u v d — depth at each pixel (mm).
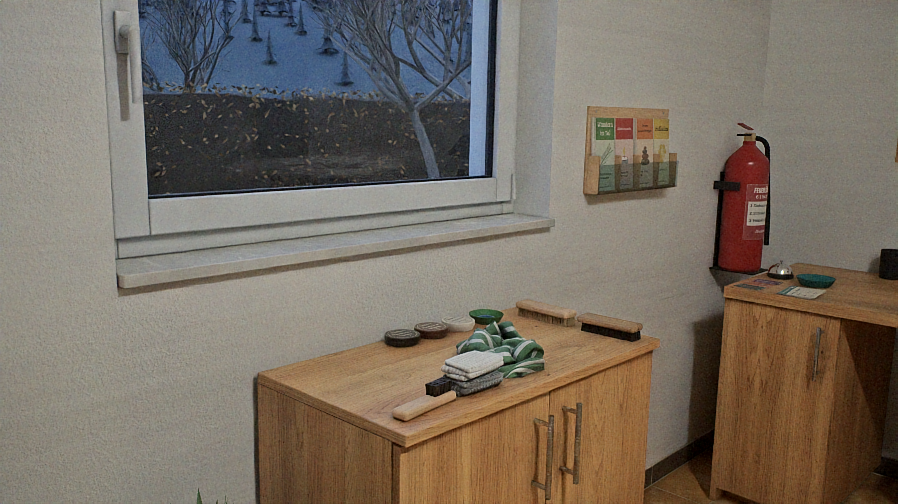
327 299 1636
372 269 1716
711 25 2697
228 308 1468
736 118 2939
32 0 1161
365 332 1726
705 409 3088
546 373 1535
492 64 2094
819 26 2920
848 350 2455
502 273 2049
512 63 2116
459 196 2034
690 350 2921
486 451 1405
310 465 1419
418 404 1309
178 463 1436
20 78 1163
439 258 1867
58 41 1194
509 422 1444
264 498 1542
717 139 2849
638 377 1779
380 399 1377
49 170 1208
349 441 1330
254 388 1534
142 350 1356
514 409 1450
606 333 1807
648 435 2767
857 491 2813
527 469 1507
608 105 2304
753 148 2816
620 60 2318
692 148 2719
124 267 1357
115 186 1383
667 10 2473
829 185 2957
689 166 2721
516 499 1493
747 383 2582
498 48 2081
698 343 2963
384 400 1372
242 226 1581
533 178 2184
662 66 2498
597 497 1716
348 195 1766
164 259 1437
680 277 2784
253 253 1516
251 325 1509
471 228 1915
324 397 1381
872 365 2676
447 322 1820
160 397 1392
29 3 1159
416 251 1807
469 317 1869
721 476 2684
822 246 2998
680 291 2799
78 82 1222
